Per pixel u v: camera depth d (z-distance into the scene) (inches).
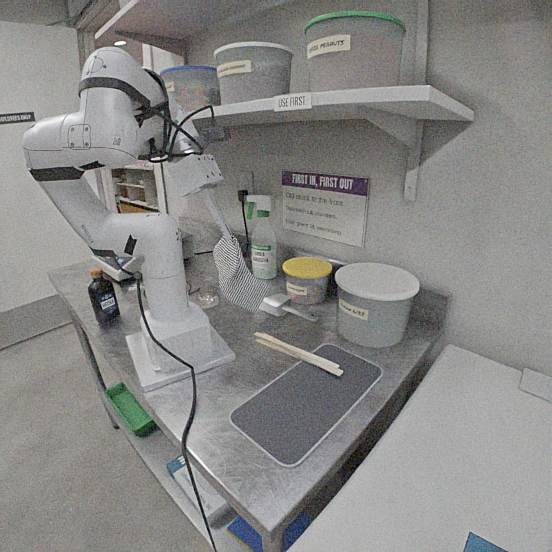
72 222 18.46
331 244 35.62
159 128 19.55
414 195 26.89
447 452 15.81
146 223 20.25
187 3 29.22
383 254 31.38
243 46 23.02
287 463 16.28
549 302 21.61
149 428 45.31
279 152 36.53
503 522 11.74
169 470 37.40
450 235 26.04
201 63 40.69
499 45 18.33
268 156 37.93
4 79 60.86
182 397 21.11
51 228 80.42
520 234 21.91
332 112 22.47
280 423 18.88
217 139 22.52
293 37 29.83
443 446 16.21
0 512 38.77
